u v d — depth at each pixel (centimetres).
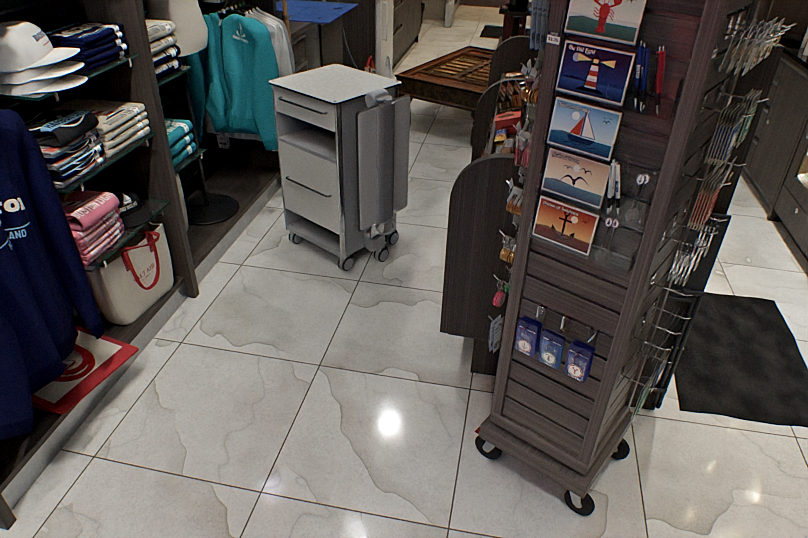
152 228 252.3
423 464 201.3
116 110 216.6
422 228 335.4
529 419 181.0
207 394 225.0
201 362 239.5
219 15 288.9
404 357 245.9
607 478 198.2
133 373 232.8
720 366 245.4
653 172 123.7
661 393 215.3
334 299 277.6
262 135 313.5
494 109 260.5
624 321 143.0
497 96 234.9
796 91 337.1
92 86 224.1
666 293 166.4
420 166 406.2
